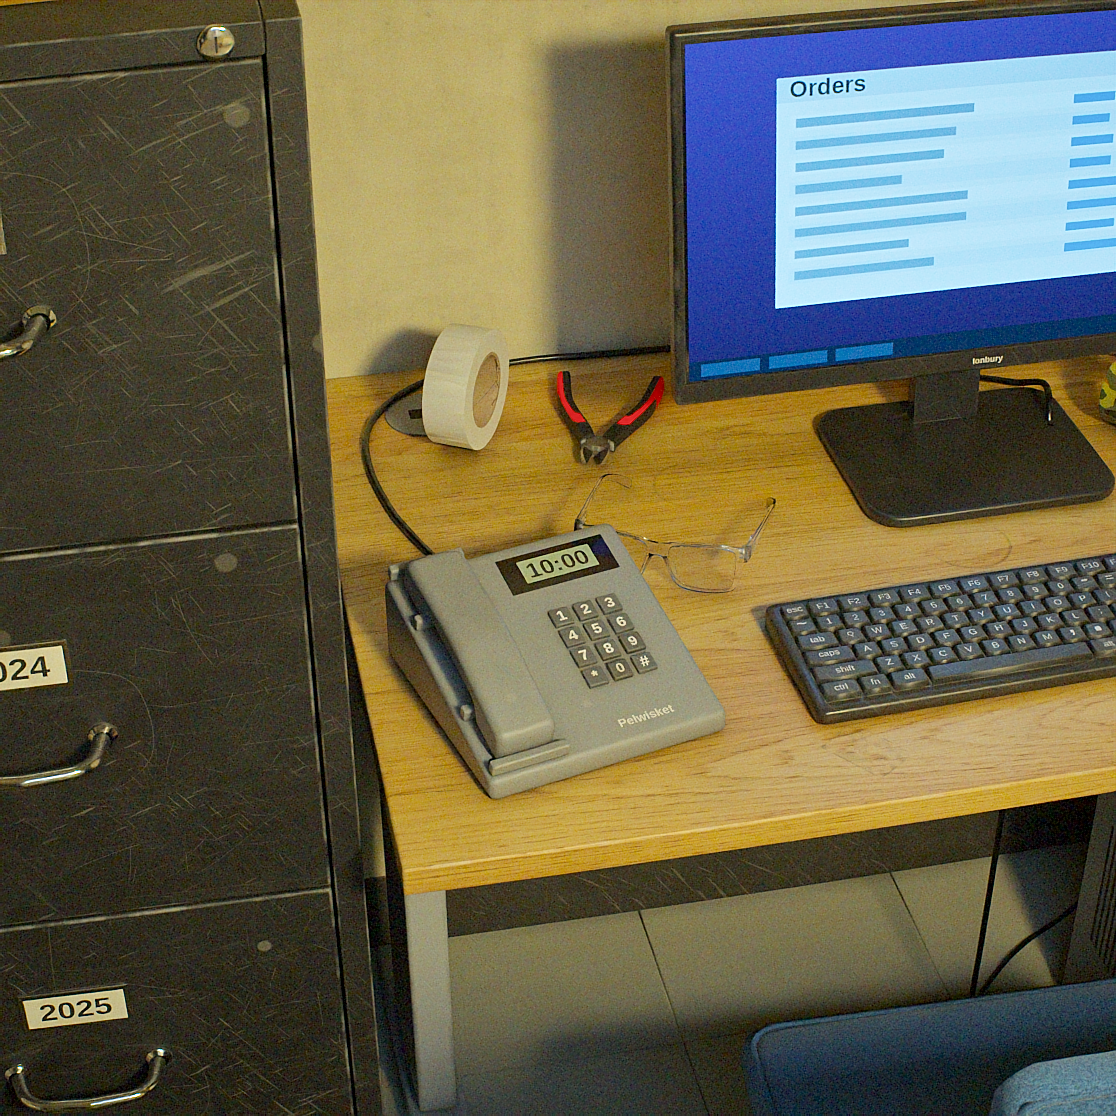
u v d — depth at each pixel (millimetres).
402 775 1565
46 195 1249
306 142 1265
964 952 2444
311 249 1303
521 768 1539
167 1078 1658
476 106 1938
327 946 1613
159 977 1598
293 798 1529
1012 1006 1737
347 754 1517
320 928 1602
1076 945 2319
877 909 2506
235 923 1583
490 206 1995
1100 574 1728
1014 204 1758
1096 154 1750
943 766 1568
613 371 2060
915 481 1868
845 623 1681
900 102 1696
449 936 2474
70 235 1266
